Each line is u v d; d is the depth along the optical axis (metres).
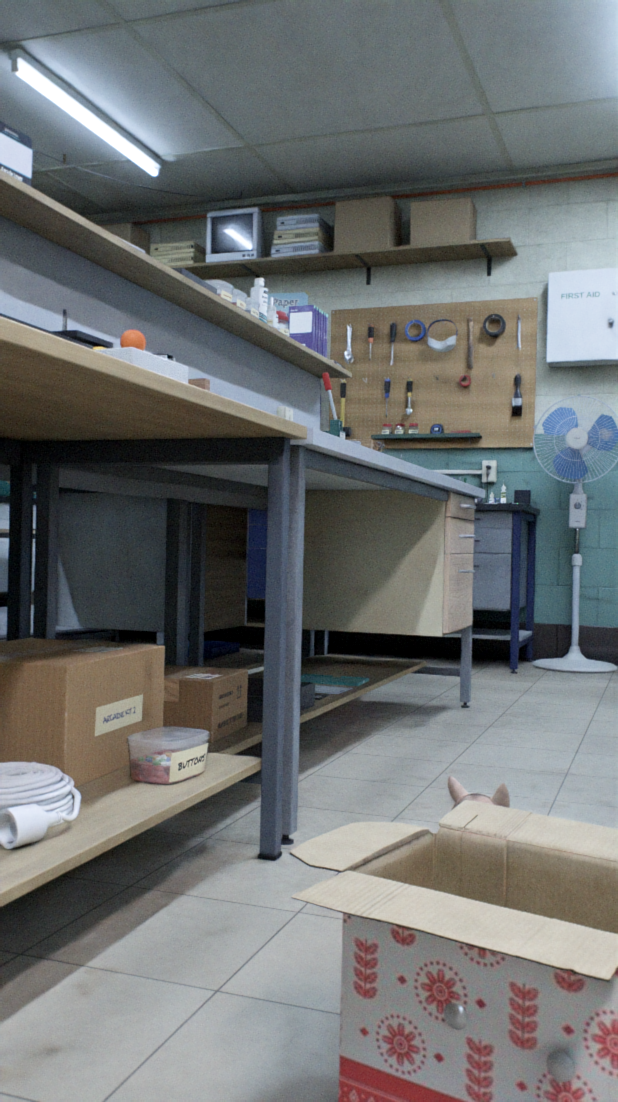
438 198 5.471
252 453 1.848
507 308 5.309
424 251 5.285
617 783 2.502
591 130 4.794
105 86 4.449
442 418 5.423
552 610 5.247
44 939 1.442
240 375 3.165
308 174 5.435
